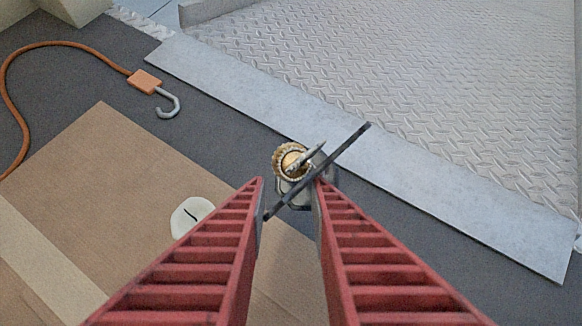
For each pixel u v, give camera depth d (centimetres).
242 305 10.2
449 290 8.8
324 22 75.4
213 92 54.4
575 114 61.1
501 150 49.9
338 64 62.0
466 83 63.8
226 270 9.8
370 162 46.7
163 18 157.4
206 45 60.1
